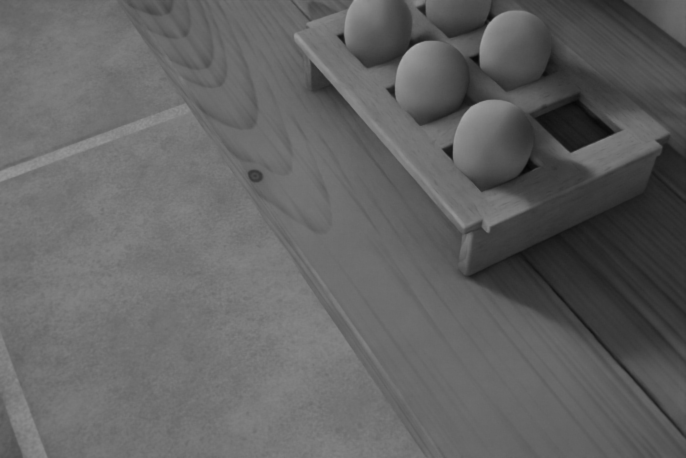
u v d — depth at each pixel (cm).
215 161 74.1
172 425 57.9
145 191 71.9
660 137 50.8
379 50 54.9
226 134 58.5
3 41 85.8
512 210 47.2
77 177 73.1
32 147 75.6
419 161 49.7
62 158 74.9
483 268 50.4
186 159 74.3
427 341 47.5
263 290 65.2
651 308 48.7
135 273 66.4
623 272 50.4
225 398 59.2
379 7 53.9
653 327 47.9
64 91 80.5
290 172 56.1
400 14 54.3
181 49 64.6
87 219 70.0
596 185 50.6
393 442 56.9
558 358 46.7
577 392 45.3
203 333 62.7
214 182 72.5
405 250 51.7
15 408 59.0
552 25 65.9
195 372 60.6
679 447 43.1
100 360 61.3
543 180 48.6
